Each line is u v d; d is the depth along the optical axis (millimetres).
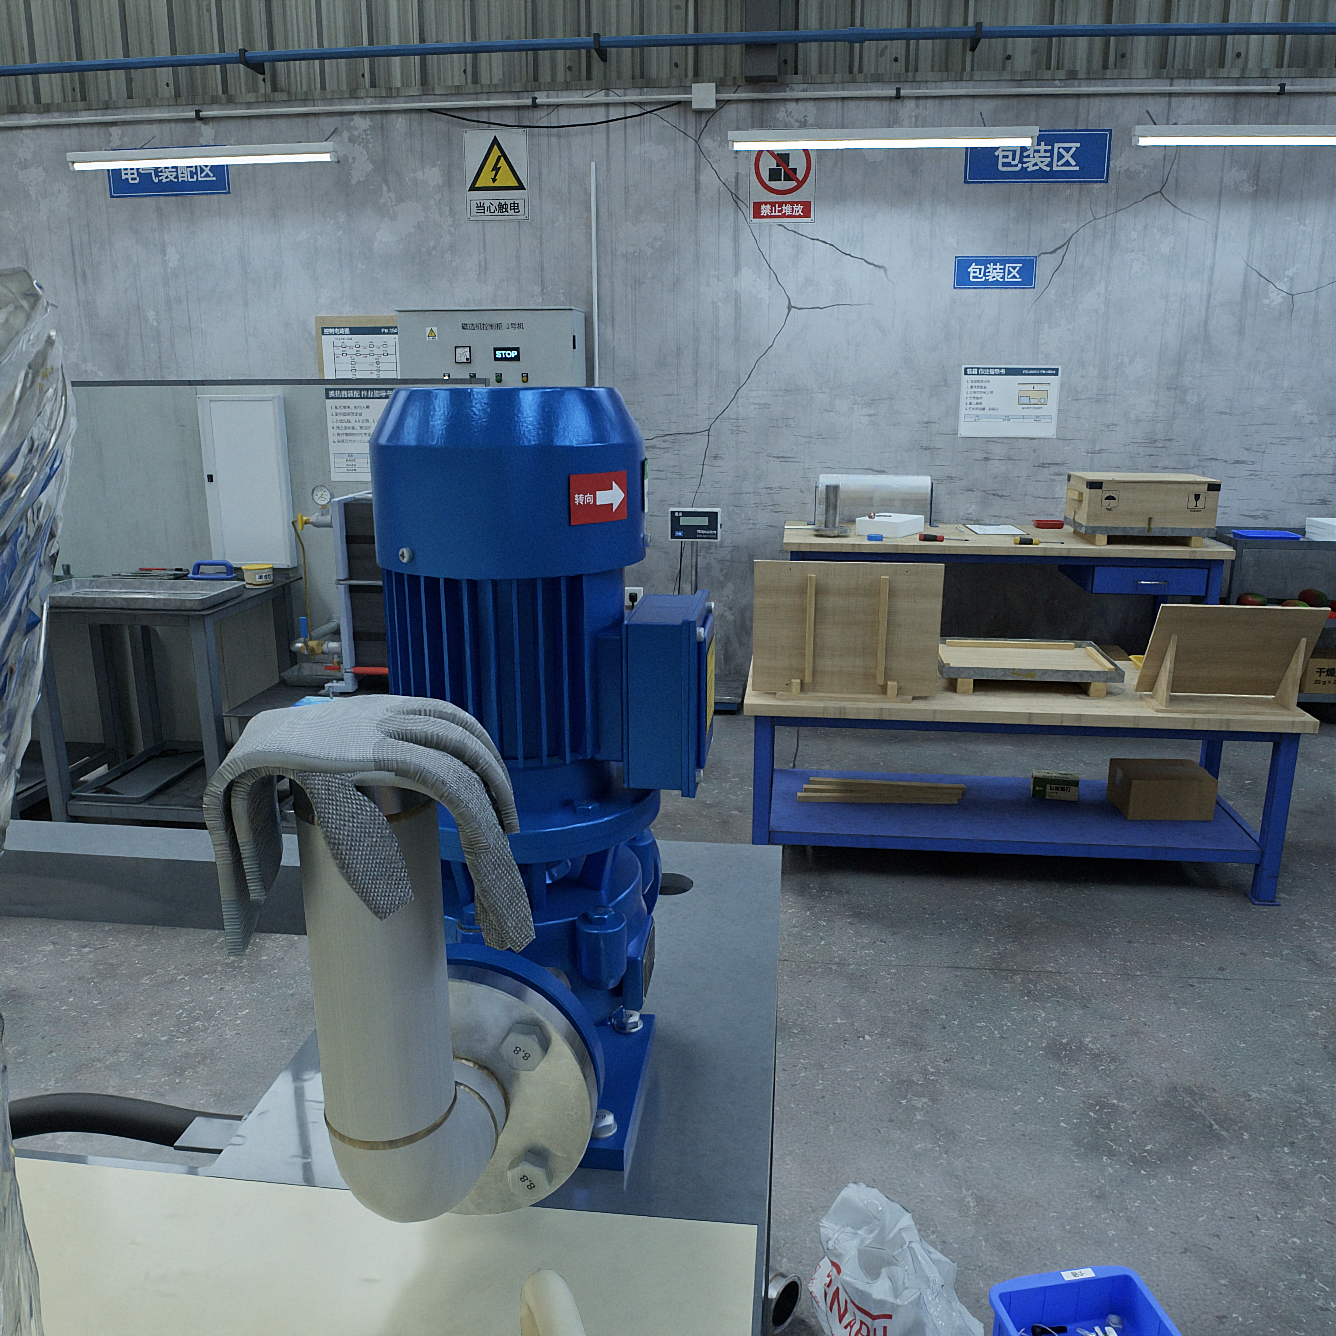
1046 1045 2421
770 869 1231
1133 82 4550
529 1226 705
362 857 445
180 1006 2564
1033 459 4981
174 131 5027
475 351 4838
